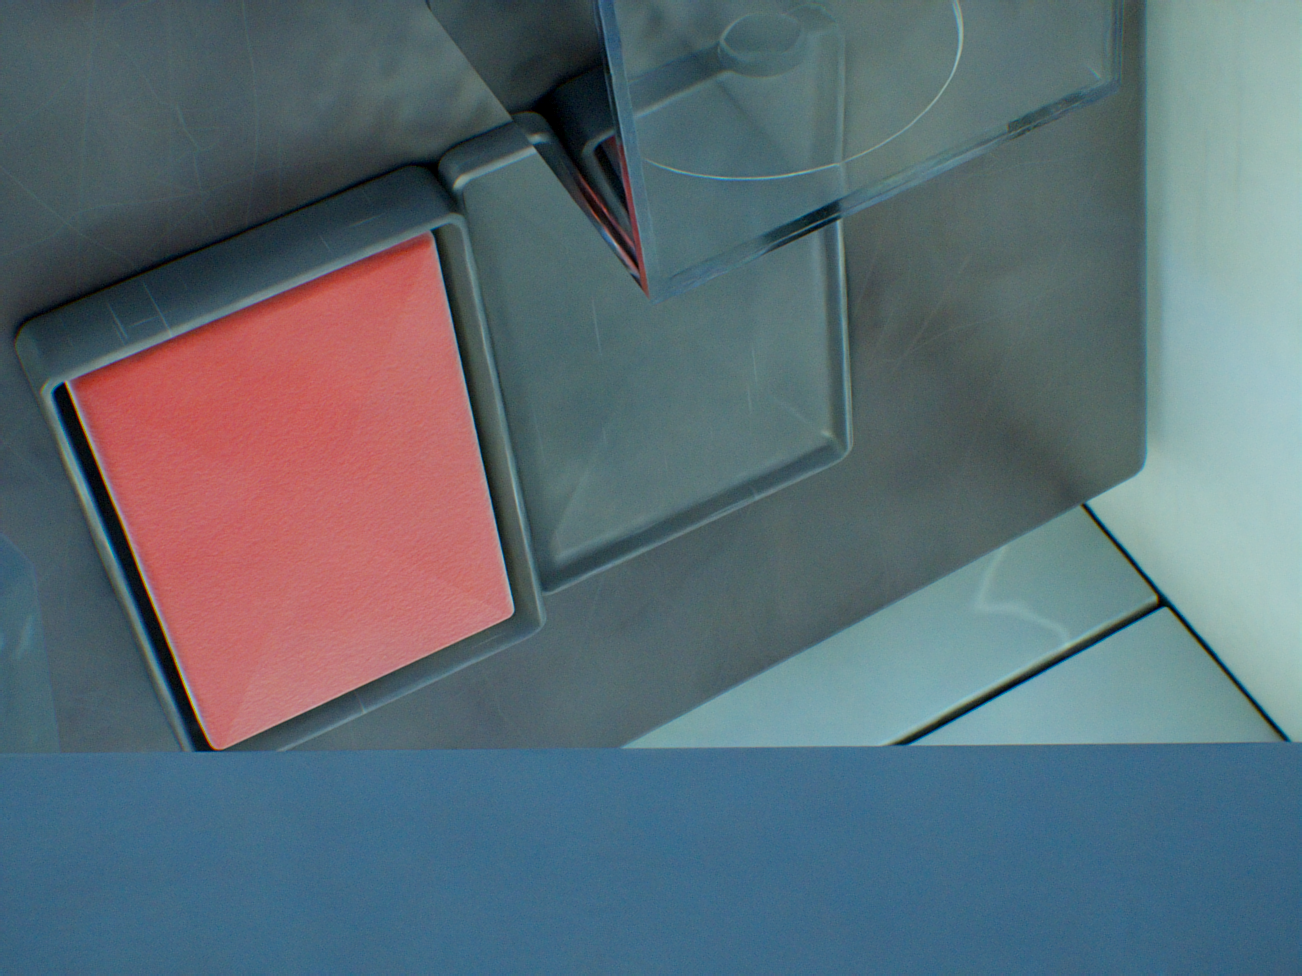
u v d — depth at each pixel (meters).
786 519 0.523
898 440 0.523
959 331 0.508
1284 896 0.080
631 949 0.078
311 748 0.499
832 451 0.504
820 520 0.529
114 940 0.080
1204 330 0.528
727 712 0.617
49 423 0.393
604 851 0.084
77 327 0.390
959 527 0.555
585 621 0.514
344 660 0.464
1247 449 0.536
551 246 0.433
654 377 0.469
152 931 0.080
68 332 0.389
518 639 0.481
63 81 0.367
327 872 0.083
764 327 0.474
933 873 0.082
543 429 0.464
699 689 0.550
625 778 0.088
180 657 0.443
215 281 0.394
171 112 0.380
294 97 0.389
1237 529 0.560
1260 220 0.481
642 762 0.089
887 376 0.507
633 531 0.494
